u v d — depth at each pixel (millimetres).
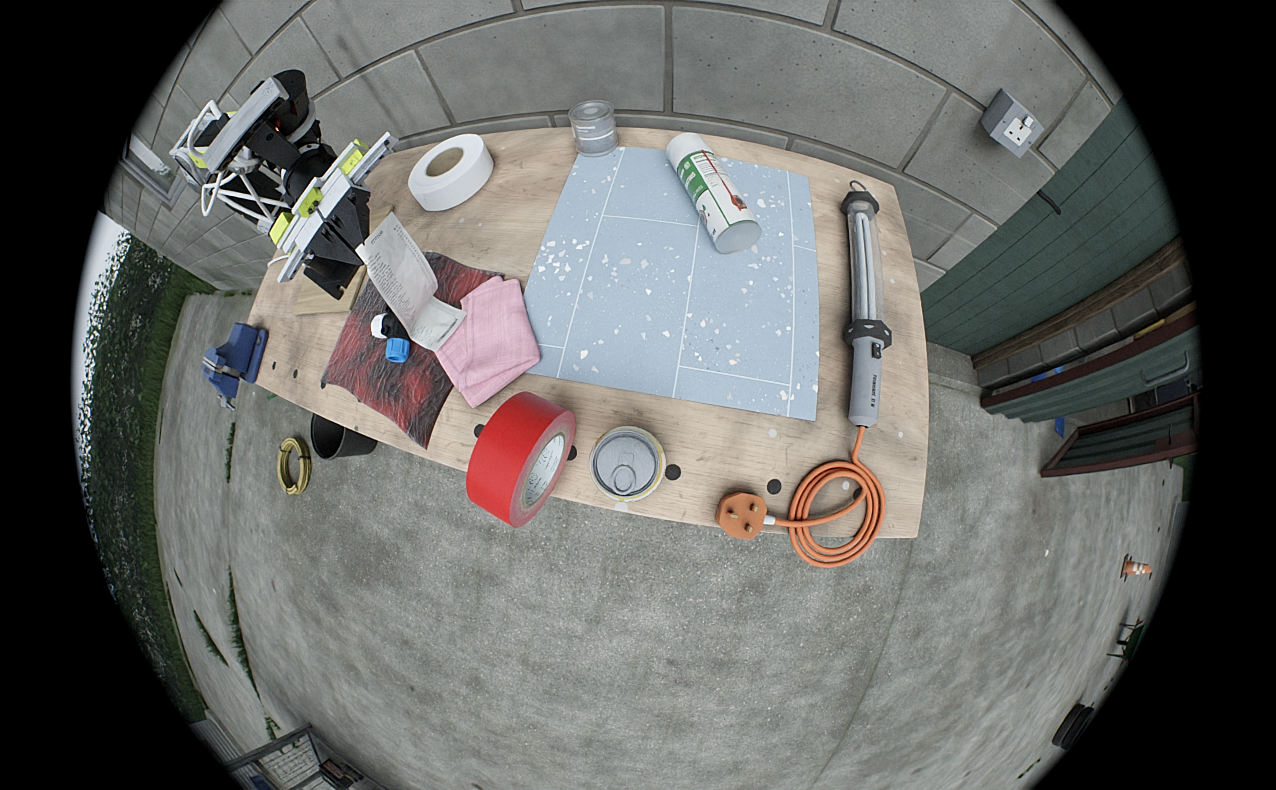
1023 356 894
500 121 535
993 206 387
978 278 760
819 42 279
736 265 441
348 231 236
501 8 281
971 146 306
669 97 459
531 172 508
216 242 888
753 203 466
